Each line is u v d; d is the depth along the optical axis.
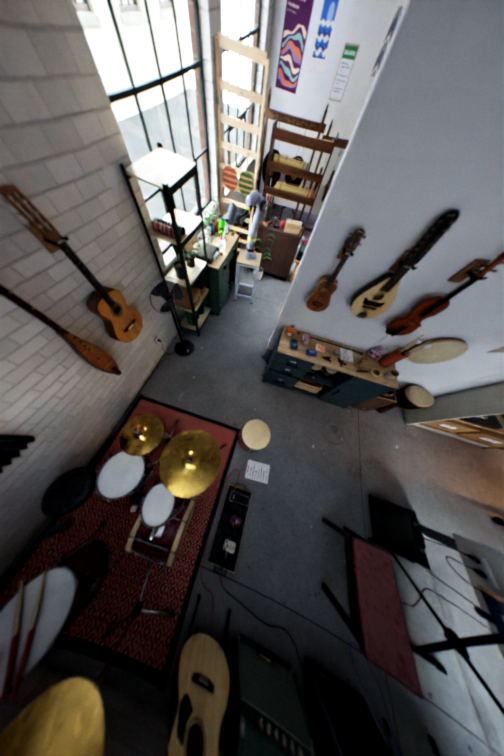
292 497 1.982
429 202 1.018
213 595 1.610
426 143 0.902
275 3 3.199
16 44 0.964
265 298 3.478
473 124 0.865
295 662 1.536
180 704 1.178
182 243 1.678
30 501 1.524
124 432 1.309
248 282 3.648
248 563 1.712
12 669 1.071
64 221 1.146
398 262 1.196
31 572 1.600
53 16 1.055
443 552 1.953
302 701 1.370
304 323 1.897
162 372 2.508
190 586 1.614
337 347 1.943
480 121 0.860
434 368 1.924
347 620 1.418
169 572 1.635
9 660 1.065
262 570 1.704
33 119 1.007
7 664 1.062
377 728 1.414
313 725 1.385
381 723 1.512
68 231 1.171
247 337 2.973
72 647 1.477
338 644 1.600
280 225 3.151
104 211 1.329
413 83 0.825
